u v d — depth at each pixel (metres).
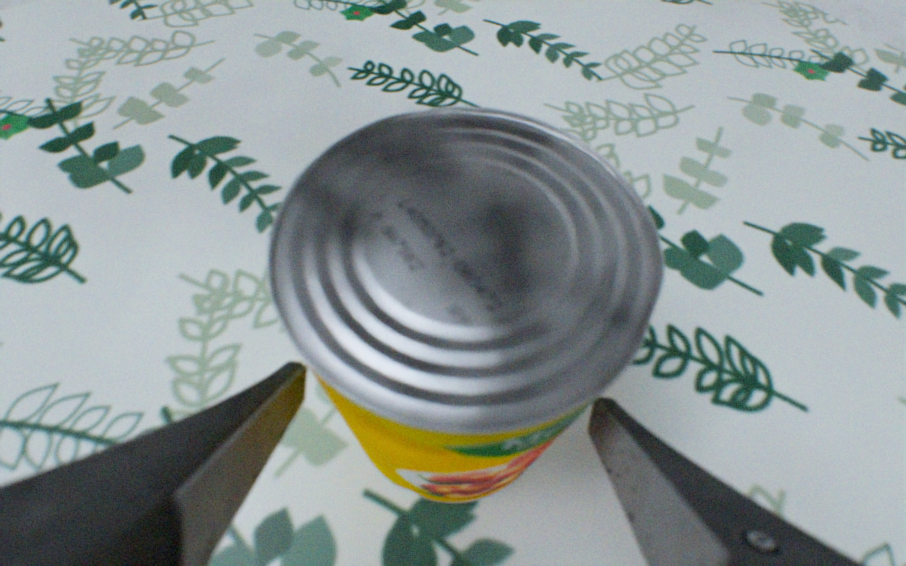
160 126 0.249
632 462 0.087
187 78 0.271
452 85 0.275
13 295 0.192
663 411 0.174
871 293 0.205
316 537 0.149
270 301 0.194
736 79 0.286
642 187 0.235
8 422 0.165
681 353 0.187
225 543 0.148
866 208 0.232
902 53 0.307
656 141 0.254
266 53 0.286
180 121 0.252
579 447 0.167
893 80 0.290
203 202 0.222
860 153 0.254
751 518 0.066
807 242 0.220
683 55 0.298
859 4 0.340
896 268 0.213
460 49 0.295
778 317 0.197
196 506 0.061
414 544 0.149
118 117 0.252
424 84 0.275
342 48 0.291
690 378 0.182
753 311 0.199
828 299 0.203
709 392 0.179
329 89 0.270
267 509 0.153
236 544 0.148
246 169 0.234
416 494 0.157
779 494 0.160
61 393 0.171
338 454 0.163
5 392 0.171
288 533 0.150
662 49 0.301
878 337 0.194
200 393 0.173
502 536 0.151
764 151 0.252
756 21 0.323
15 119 0.249
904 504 0.160
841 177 0.243
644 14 0.323
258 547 0.147
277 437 0.093
